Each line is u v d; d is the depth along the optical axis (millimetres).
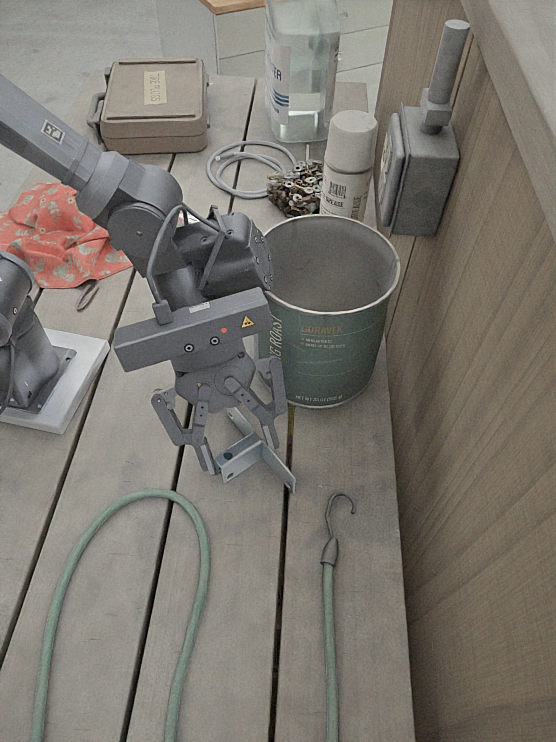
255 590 497
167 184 434
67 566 499
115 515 539
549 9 446
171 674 454
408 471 669
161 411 520
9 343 539
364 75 1996
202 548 512
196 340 408
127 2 3668
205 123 932
